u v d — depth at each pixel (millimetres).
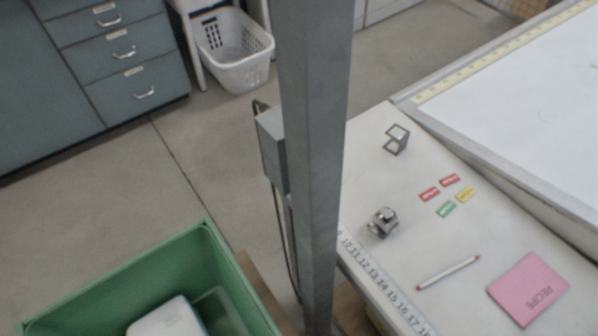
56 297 1616
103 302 797
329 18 290
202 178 1973
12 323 1556
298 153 419
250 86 2343
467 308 670
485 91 993
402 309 671
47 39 1635
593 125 853
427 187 829
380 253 739
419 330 649
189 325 854
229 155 2062
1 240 1792
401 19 2804
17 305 1601
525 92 968
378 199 814
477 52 1101
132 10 1759
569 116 884
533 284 685
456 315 664
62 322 763
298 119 373
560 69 1017
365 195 822
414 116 957
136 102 2073
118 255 1724
